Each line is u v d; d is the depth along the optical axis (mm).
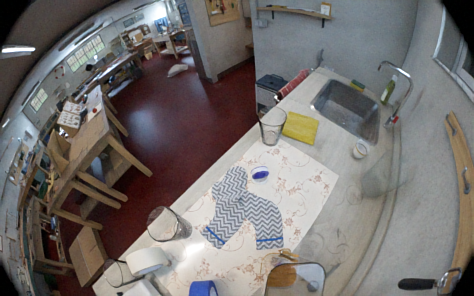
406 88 400
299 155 483
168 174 1569
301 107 609
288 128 533
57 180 748
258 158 498
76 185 840
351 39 660
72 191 1624
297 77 748
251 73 2513
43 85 1891
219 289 292
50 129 2765
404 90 426
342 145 479
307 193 410
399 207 244
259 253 340
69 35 904
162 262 287
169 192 1448
